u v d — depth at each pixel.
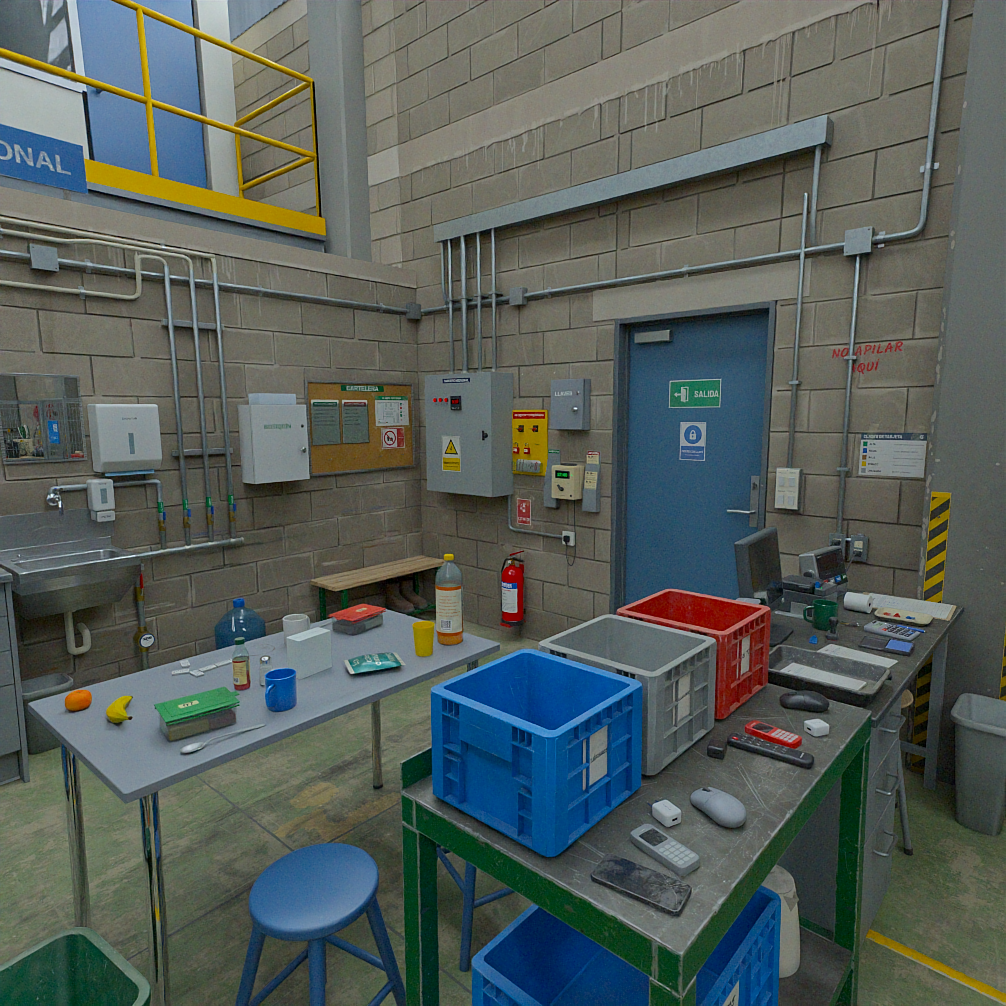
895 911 2.124
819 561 2.725
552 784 1.106
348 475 4.626
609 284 3.828
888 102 2.890
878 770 1.902
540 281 4.175
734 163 3.235
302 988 1.853
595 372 3.983
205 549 3.931
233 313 3.934
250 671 2.114
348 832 2.507
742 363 3.504
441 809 1.276
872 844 1.915
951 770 2.814
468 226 4.398
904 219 2.890
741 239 3.342
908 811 2.634
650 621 1.702
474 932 2.033
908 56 2.829
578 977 1.635
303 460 4.173
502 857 1.163
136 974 1.296
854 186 2.998
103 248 3.421
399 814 2.613
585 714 1.173
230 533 4.042
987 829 2.494
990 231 2.540
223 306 3.888
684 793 1.325
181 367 3.744
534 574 4.470
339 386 4.495
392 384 4.813
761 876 1.167
